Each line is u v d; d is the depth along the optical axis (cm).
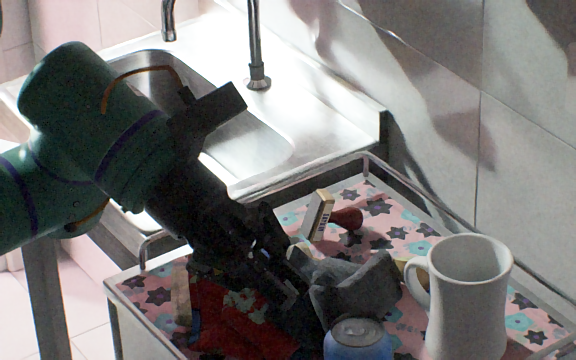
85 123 147.1
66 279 313.0
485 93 173.3
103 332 298.1
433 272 151.9
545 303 166.0
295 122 199.1
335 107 200.5
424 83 183.2
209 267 144.0
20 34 292.0
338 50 197.6
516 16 163.2
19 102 150.1
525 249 177.1
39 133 151.6
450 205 187.7
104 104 146.5
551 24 158.6
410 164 192.3
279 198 188.3
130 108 147.8
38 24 288.3
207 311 162.0
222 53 215.4
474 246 157.1
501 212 178.7
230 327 159.9
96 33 265.0
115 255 189.8
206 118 140.7
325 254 175.0
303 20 202.5
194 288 163.0
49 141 150.6
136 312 167.3
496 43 168.0
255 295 159.3
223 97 143.7
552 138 165.4
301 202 184.1
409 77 185.6
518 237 177.5
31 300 203.3
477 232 171.2
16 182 153.7
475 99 175.3
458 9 171.9
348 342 143.4
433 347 157.3
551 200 169.4
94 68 149.4
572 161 163.7
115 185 147.4
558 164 166.1
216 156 213.8
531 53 163.3
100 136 146.8
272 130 198.9
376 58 190.4
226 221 147.2
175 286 170.2
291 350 158.4
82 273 314.6
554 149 165.7
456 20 173.0
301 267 164.4
